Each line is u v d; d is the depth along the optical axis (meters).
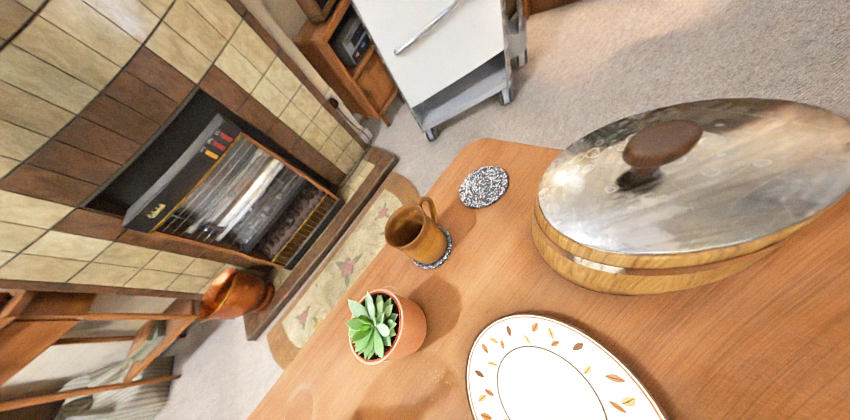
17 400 1.206
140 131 0.947
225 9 0.937
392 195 1.201
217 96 1.002
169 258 1.160
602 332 0.254
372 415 0.347
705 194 0.148
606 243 0.165
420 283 0.394
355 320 0.281
